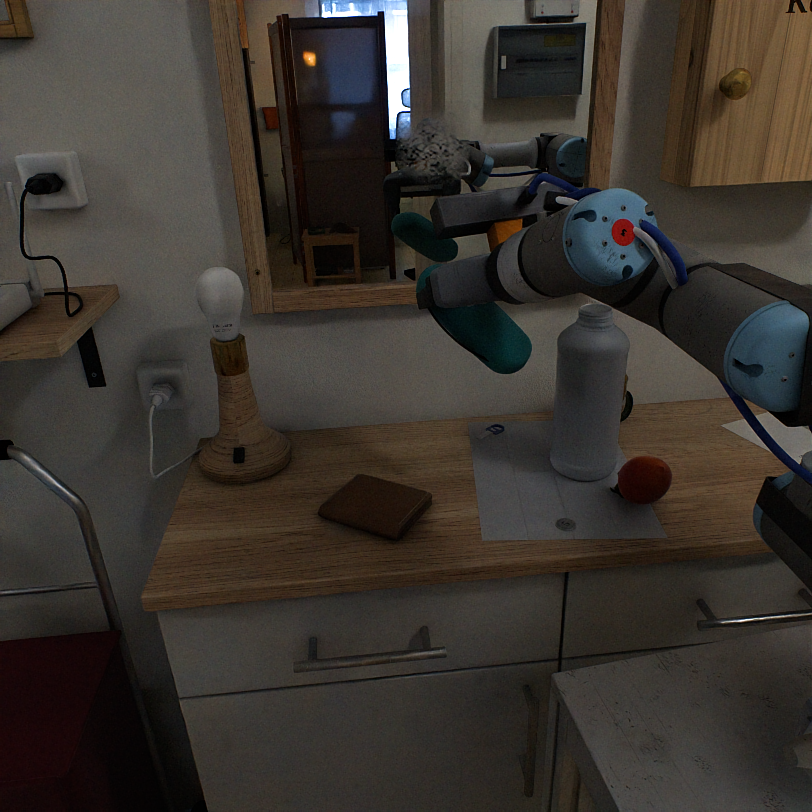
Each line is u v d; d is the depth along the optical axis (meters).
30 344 0.731
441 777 0.903
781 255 1.016
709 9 0.796
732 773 0.579
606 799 0.585
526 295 0.559
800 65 0.820
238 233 0.926
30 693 0.931
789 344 0.376
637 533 0.780
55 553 1.116
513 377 1.059
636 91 0.897
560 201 0.496
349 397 1.047
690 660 0.691
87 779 0.886
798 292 0.400
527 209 0.610
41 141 0.854
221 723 0.821
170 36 0.819
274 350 1.002
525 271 0.529
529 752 0.834
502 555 0.754
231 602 0.729
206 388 1.018
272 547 0.782
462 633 0.796
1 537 1.093
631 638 0.827
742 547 0.766
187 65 0.834
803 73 0.824
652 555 0.758
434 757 0.884
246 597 0.728
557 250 0.475
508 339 0.736
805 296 0.392
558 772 0.698
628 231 0.451
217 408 1.033
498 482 0.889
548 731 0.714
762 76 0.821
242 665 0.785
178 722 1.306
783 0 0.787
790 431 0.980
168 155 0.875
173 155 0.876
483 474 0.908
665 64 0.886
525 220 0.617
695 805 0.555
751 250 1.008
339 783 0.888
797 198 0.981
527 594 0.780
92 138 0.858
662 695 0.654
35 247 0.908
